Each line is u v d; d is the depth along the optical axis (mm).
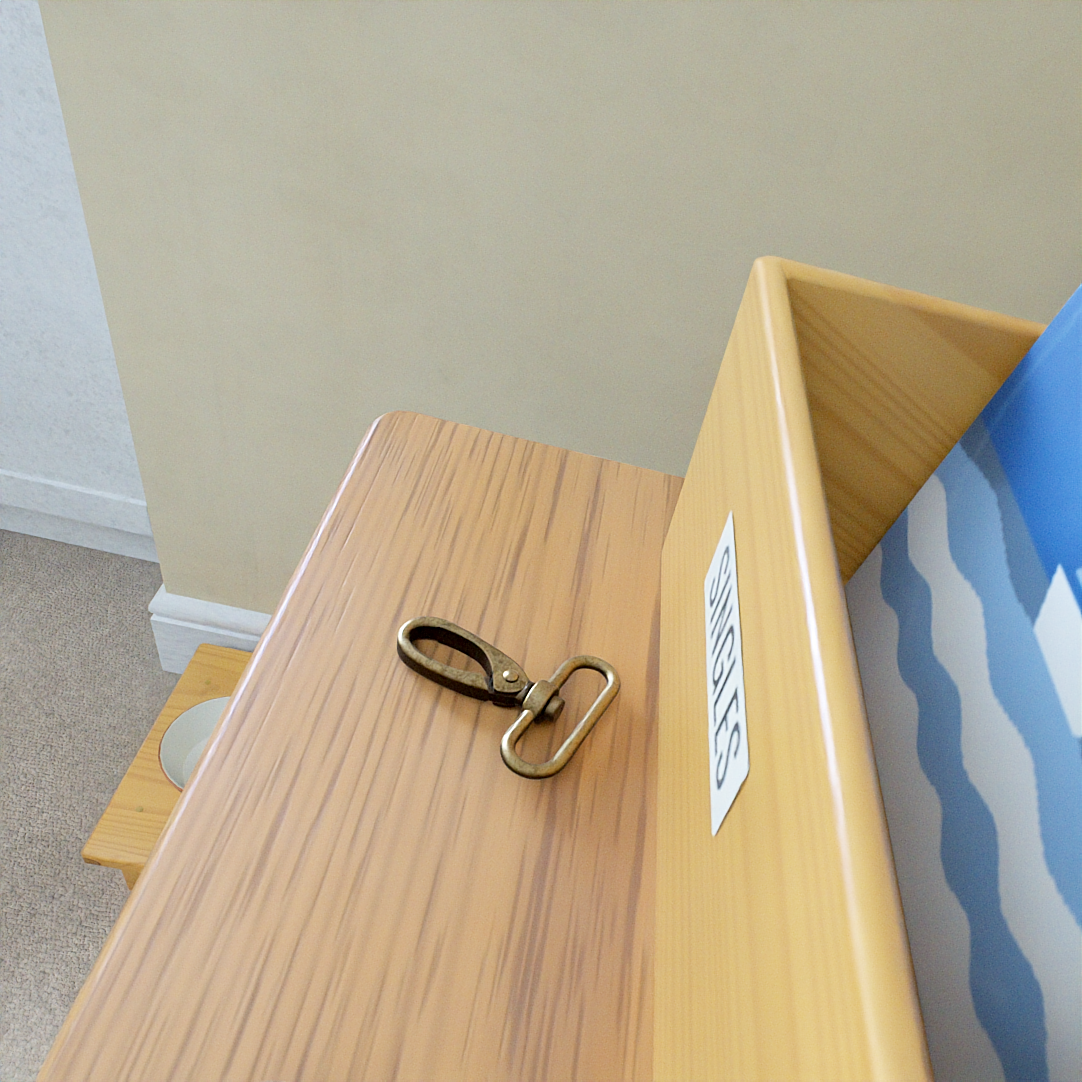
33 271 871
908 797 227
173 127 650
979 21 573
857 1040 97
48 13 605
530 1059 182
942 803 213
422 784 218
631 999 195
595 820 223
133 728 1009
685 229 677
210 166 668
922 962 204
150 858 194
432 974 189
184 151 661
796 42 587
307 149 655
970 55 586
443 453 304
